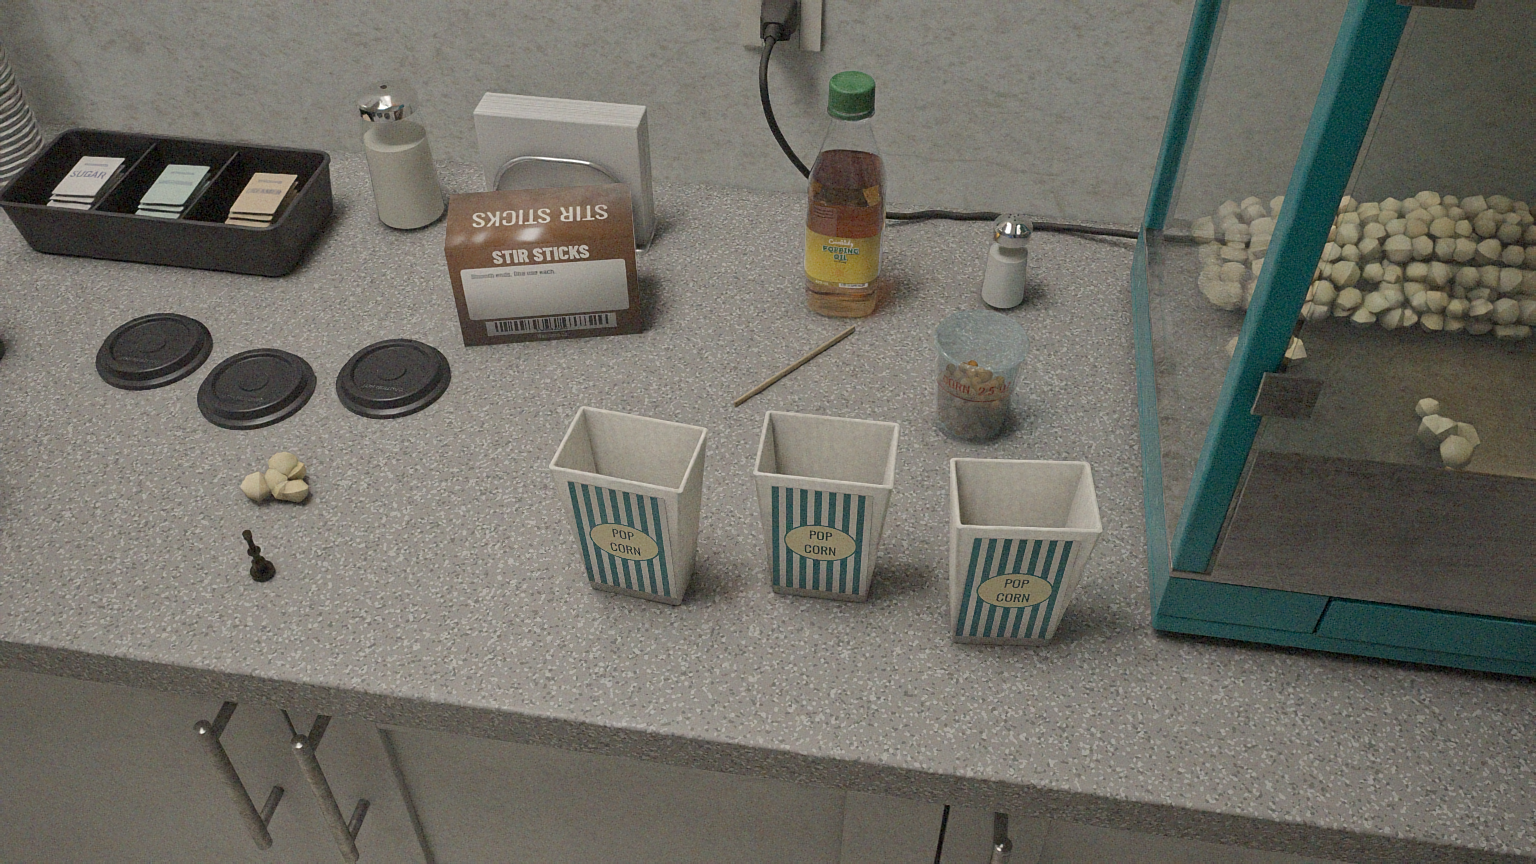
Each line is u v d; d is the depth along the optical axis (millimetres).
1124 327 1118
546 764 970
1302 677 857
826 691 847
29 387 1057
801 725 829
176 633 879
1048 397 1053
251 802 993
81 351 1089
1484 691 849
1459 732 827
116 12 1250
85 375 1067
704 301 1141
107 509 960
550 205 1072
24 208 1140
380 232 1214
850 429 849
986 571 809
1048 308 1136
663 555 853
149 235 1144
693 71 1195
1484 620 808
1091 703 841
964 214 1228
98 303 1136
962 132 1195
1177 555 815
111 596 901
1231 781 801
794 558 869
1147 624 888
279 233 1128
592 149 1130
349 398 1038
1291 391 702
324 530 946
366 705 859
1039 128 1180
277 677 854
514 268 1046
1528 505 736
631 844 1036
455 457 1001
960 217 1228
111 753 1070
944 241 1208
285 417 1030
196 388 1057
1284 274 660
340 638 876
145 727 1030
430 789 1026
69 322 1117
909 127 1200
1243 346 701
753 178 1266
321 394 1052
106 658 871
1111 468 995
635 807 994
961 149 1207
